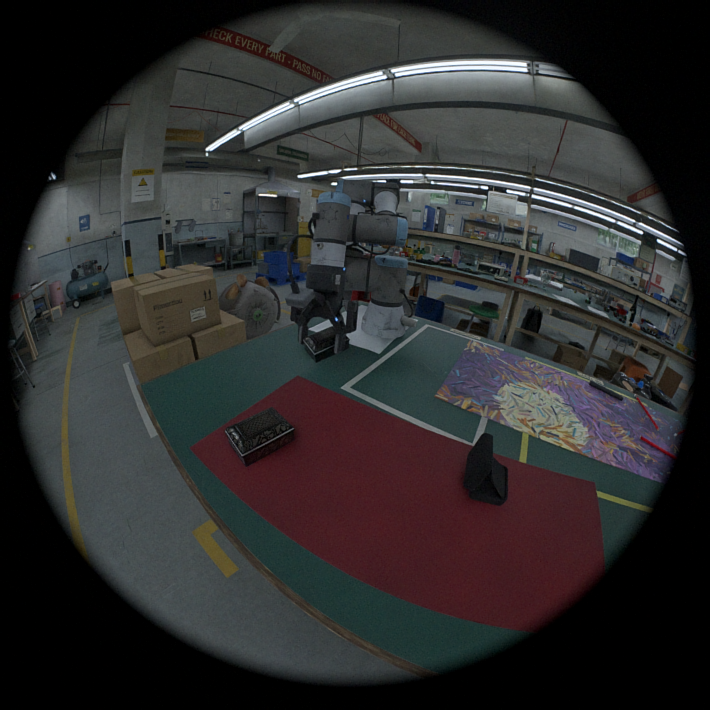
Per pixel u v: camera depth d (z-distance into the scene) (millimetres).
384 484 273
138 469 858
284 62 1595
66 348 1664
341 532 214
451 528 216
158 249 1729
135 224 1463
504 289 1953
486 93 1141
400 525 223
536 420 378
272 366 501
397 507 244
